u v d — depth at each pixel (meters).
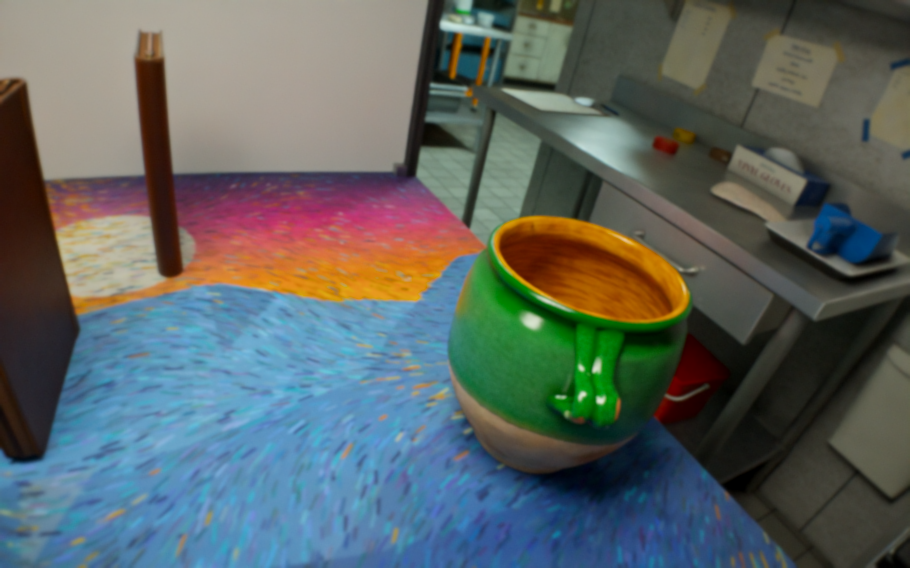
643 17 1.803
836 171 1.318
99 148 0.997
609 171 1.207
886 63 1.158
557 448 0.527
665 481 0.664
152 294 0.759
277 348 0.722
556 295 0.714
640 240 1.112
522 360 0.486
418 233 1.101
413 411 0.677
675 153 1.445
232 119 1.098
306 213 1.072
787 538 1.487
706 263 1.020
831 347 1.390
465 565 0.517
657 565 0.558
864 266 1.011
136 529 0.469
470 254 1.071
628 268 0.640
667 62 1.742
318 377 0.692
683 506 0.635
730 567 0.571
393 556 0.509
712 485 0.674
